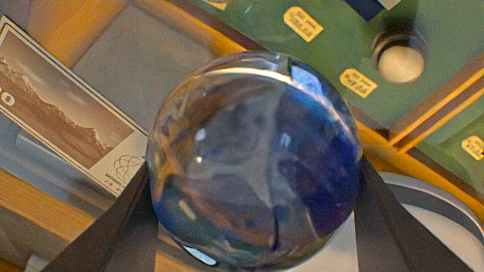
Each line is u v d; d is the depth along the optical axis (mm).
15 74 202
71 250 97
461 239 174
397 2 126
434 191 180
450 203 180
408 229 102
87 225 297
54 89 203
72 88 199
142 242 120
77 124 218
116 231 104
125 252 106
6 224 2602
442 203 178
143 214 121
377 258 112
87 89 198
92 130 219
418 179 183
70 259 95
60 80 197
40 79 200
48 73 196
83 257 95
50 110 215
